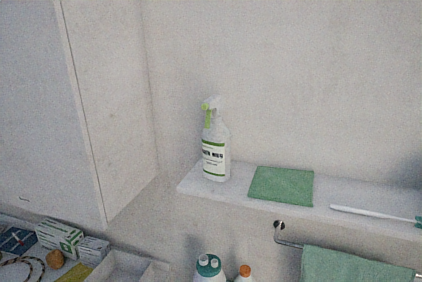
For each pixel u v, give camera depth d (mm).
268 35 795
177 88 958
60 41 648
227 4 802
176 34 887
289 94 837
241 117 917
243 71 858
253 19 793
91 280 1202
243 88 878
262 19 785
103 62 771
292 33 772
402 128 767
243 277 1028
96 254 1311
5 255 1441
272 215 1018
